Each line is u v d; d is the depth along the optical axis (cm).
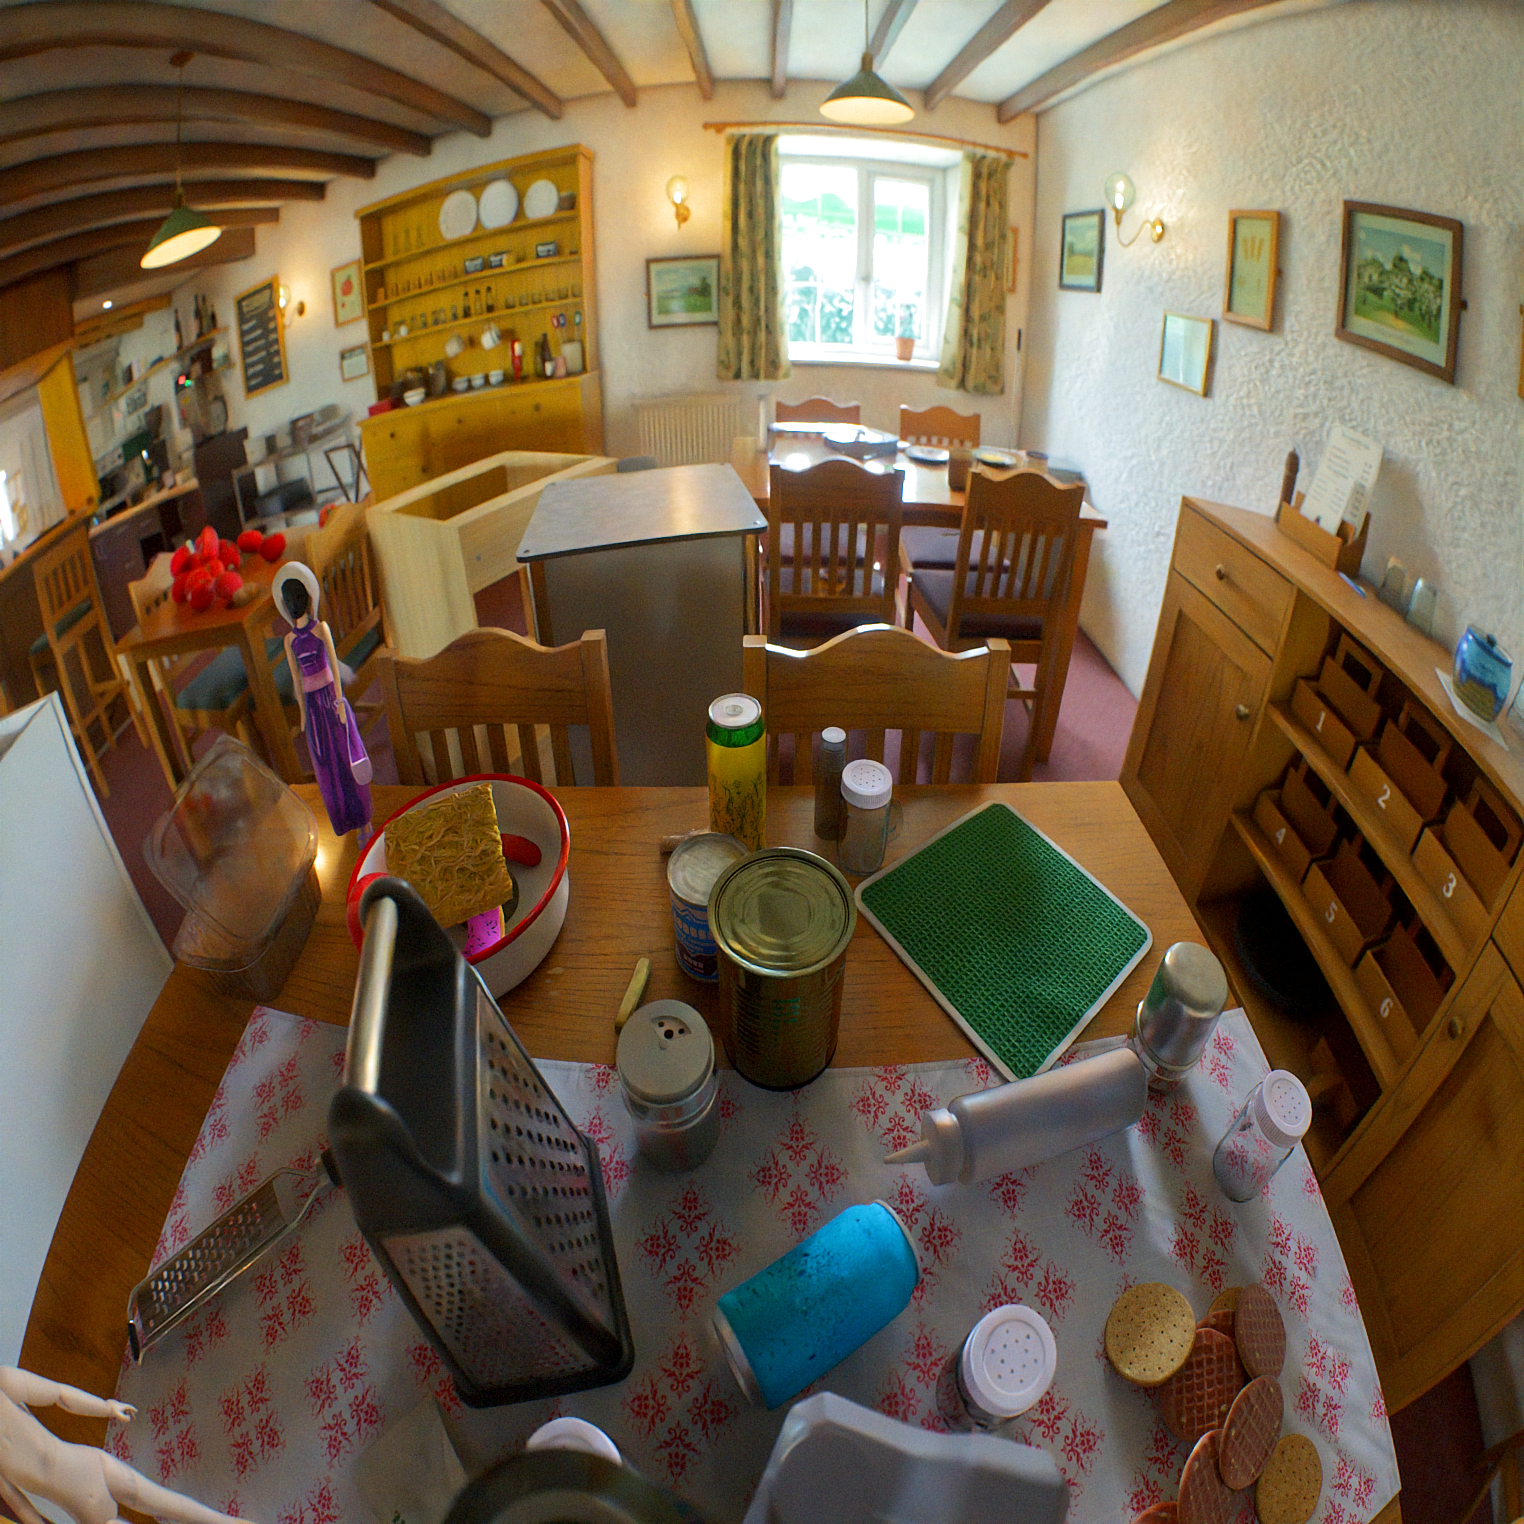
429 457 318.2
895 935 57.3
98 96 51.8
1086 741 219.8
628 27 189.5
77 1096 64.6
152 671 292.9
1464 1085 50.1
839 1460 15.0
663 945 57.0
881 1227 32.4
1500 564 63.6
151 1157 33.0
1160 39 122.1
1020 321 325.3
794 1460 15.1
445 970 28.1
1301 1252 29.7
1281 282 124.4
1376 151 68.7
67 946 70.9
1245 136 119.3
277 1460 20.5
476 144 270.9
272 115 138.6
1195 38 121.9
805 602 172.9
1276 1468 18.6
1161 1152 39.2
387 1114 18.1
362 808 63.2
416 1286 21.6
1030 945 55.6
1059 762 210.2
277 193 224.7
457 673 80.0
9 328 96.0
